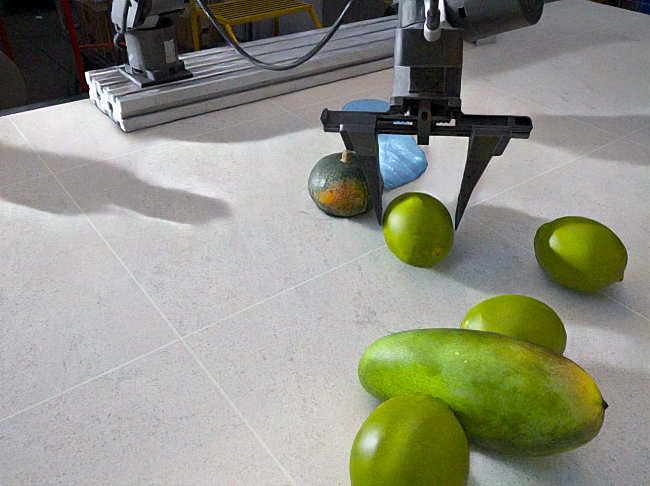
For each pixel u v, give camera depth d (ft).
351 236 1.746
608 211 1.906
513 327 1.192
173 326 1.411
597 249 1.436
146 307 1.463
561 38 3.540
